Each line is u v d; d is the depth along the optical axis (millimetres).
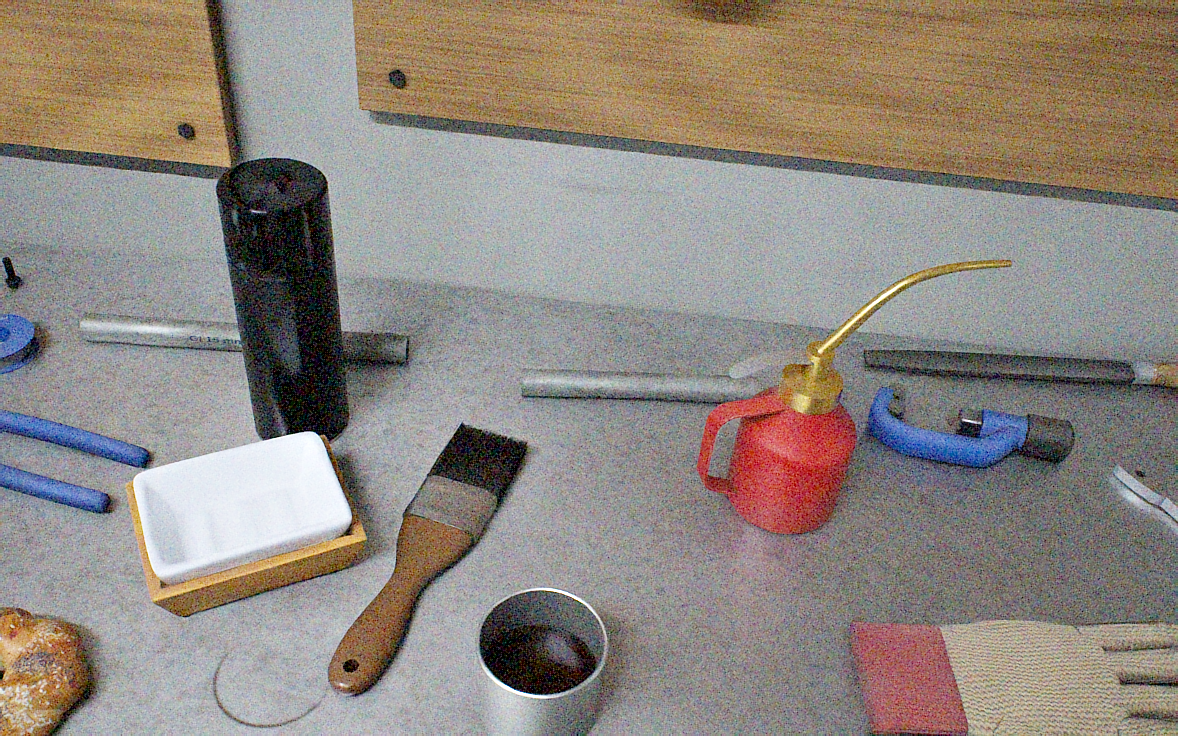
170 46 768
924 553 734
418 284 923
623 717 617
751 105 780
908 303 911
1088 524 770
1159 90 758
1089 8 722
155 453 736
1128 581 733
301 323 678
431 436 774
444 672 628
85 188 876
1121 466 804
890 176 833
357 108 817
